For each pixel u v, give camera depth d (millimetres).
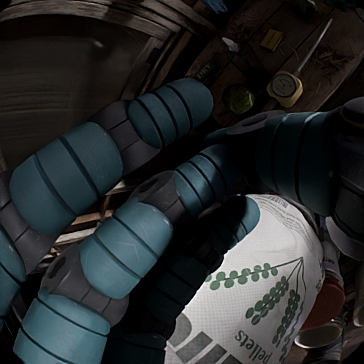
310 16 144
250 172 65
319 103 253
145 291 55
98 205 1389
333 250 408
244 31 337
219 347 63
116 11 222
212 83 487
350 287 315
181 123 57
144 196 58
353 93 439
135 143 51
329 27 118
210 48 456
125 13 242
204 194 63
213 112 502
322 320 187
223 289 128
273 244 194
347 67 147
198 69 512
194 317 90
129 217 51
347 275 368
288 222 247
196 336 72
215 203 695
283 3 181
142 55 415
